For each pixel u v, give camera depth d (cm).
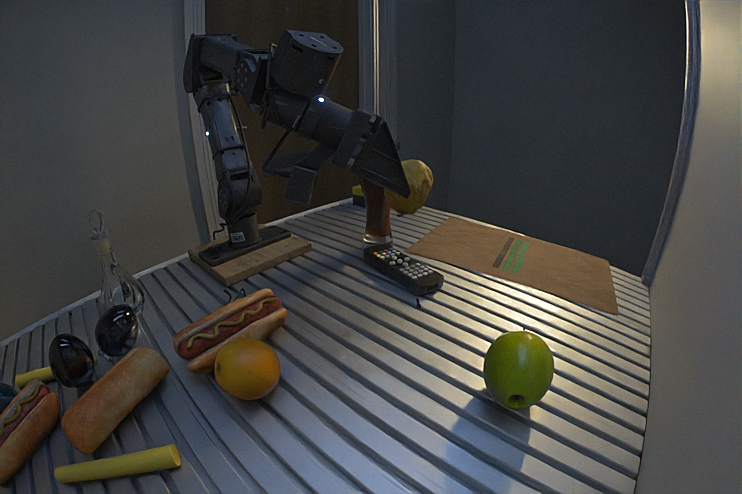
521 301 48.6
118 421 26.2
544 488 23.0
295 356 38.4
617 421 27.8
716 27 14.9
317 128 35.3
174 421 29.3
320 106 33.9
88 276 74.2
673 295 33.3
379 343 41.6
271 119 35.0
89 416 23.1
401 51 127.4
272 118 34.8
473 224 77.3
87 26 44.0
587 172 138.2
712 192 23.5
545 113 139.7
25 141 46.5
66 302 70.7
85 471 20.7
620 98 107.3
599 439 25.9
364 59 129.0
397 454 27.1
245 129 104.3
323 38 29.4
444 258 60.4
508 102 150.9
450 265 58.3
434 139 173.4
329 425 31.3
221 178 52.8
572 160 141.3
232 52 36.1
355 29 120.7
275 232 65.8
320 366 37.0
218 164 51.8
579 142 134.1
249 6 84.2
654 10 68.7
